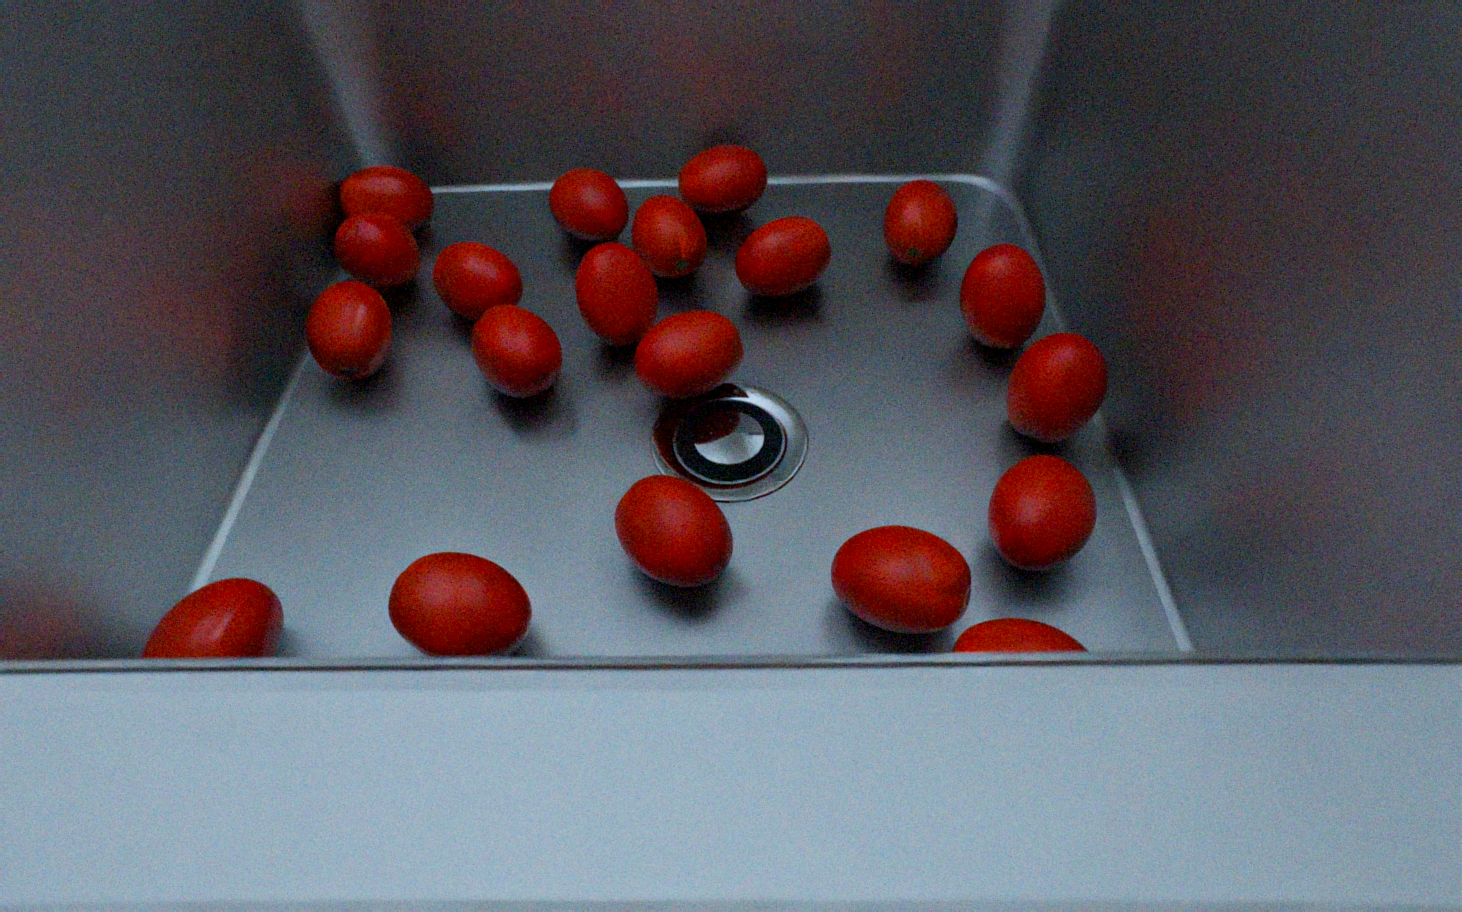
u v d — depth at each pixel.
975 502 0.458
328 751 0.072
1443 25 0.266
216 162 0.470
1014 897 0.064
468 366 0.538
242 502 0.472
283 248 0.534
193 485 0.441
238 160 0.490
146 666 0.081
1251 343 0.357
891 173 0.659
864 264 0.593
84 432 0.372
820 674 0.076
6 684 0.078
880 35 0.582
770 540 0.446
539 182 0.667
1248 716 0.072
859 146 0.644
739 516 0.456
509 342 0.482
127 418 0.397
